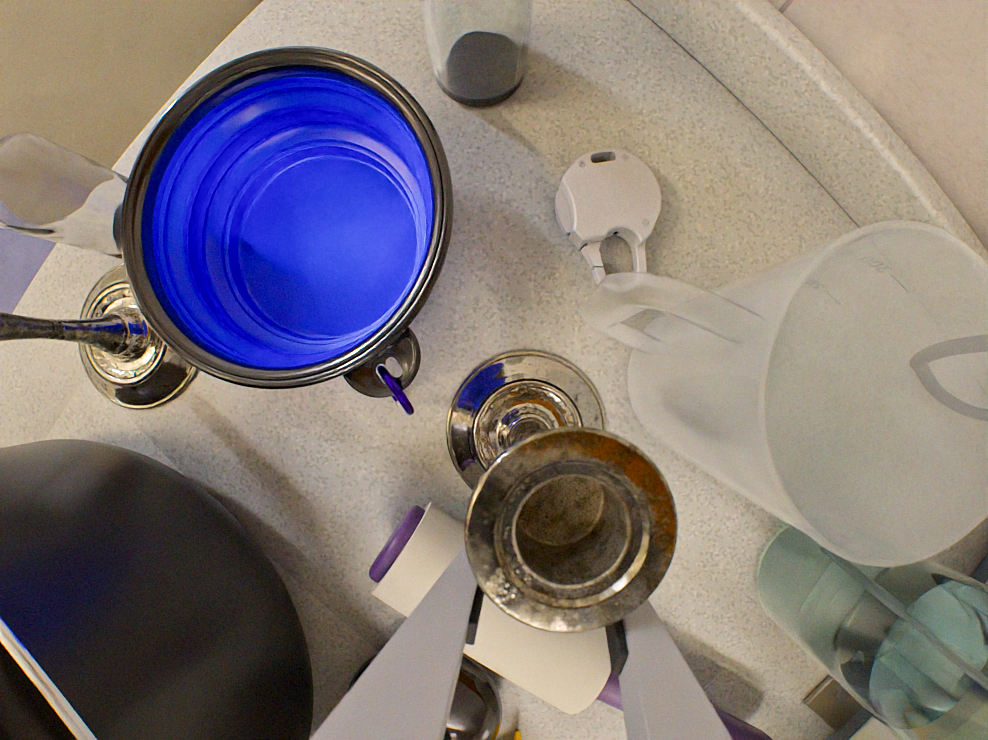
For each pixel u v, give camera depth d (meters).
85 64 0.438
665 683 0.068
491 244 0.185
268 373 0.137
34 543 0.098
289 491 0.189
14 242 0.946
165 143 0.134
